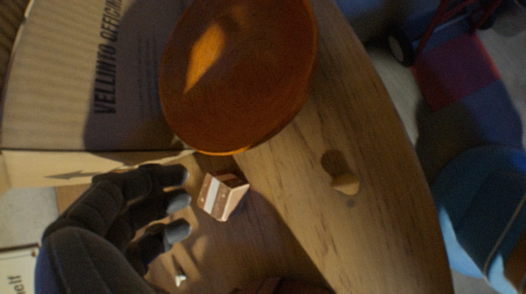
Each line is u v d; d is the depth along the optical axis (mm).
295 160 144
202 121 146
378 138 121
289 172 145
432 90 773
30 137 64
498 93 631
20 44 65
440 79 759
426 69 790
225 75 166
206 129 140
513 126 585
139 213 98
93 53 110
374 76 126
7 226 154
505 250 279
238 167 164
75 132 88
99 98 108
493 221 372
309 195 137
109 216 63
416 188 107
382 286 105
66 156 86
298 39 128
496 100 635
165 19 189
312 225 133
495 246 312
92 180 76
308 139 142
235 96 162
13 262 134
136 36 149
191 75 158
